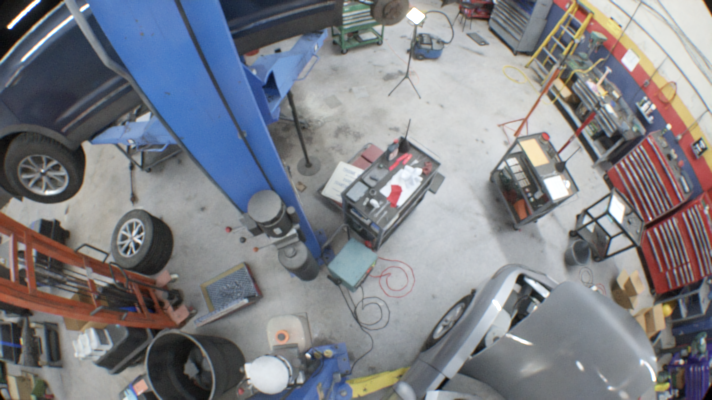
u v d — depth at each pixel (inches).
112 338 67.15
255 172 47.67
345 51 168.97
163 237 107.78
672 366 62.41
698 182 66.18
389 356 95.65
